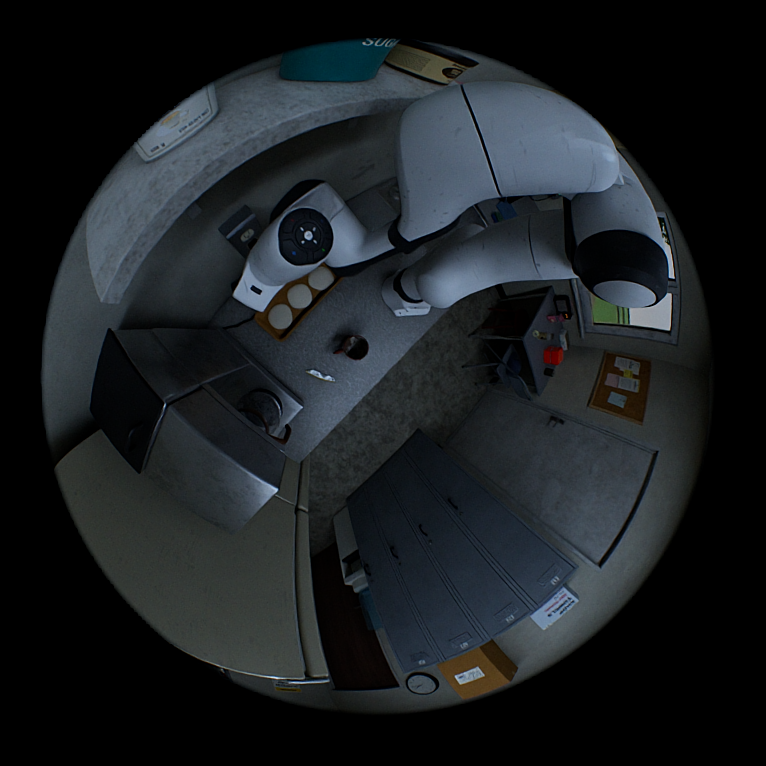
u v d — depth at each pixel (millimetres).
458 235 308
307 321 584
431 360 1832
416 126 57
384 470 1820
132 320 173
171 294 248
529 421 1510
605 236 53
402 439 1929
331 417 682
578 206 66
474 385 2114
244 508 220
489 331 2026
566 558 374
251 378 517
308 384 629
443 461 1426
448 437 2157
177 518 189
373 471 1905
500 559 622
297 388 620
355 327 640
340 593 1296
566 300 1180
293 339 582
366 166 382
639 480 381
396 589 804
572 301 1196
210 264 302
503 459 1468
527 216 160
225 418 251
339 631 856
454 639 345
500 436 1658
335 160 287
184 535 175
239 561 228
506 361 1596
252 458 240
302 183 163
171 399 171
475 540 805
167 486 166
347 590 1300
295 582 281
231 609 115
